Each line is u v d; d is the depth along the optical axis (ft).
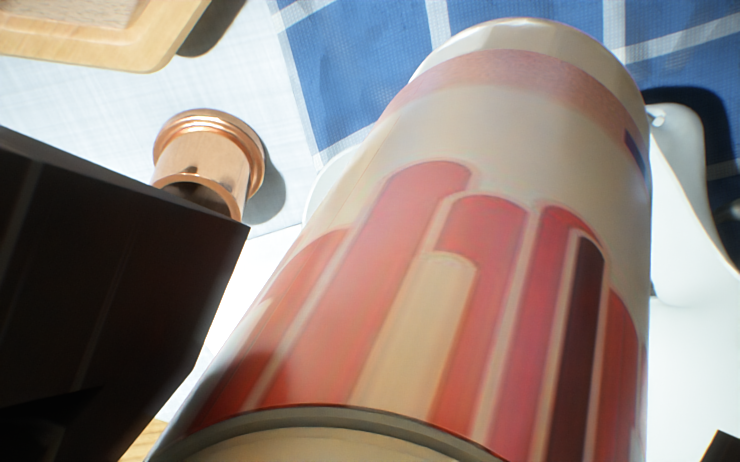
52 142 1.332
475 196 0.280
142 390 0.215
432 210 0.271
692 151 1.085
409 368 0.207
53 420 0.181
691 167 1.083
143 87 1.265
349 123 1.260
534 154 0.312
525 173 0.299
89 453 0.200
